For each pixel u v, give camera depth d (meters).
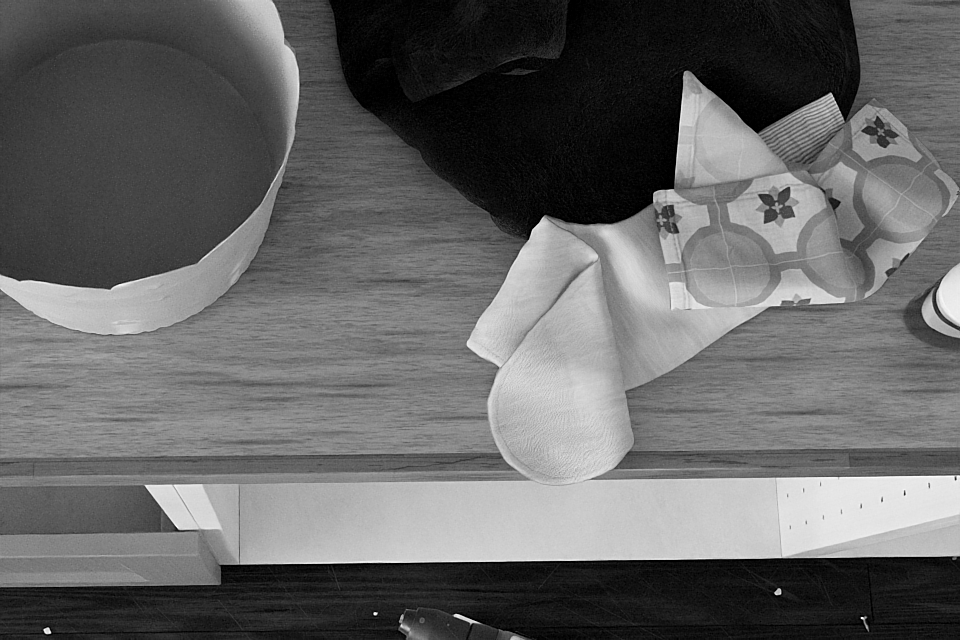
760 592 1.684
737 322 0.801
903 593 1.684
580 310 0.796
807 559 1.692
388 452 0.791
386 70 0.821
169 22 0.807
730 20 0.792
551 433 0.790
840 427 0.793
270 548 1.597
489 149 0.797
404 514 1.604
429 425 0.794
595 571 1.689
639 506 1.606
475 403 0.796
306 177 0.822
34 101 0.829
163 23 0.811
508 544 1.598
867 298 0.808
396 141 0.826
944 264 0.812
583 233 0.797
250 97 0.816
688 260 0.790
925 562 1.691
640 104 0.811
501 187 0.791
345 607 1.681
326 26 0.840
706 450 0.792
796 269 0.787
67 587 1.685
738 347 0.802
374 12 0.822
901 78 0.834
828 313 0.806
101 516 1.545
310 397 0.797
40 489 1.550
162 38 0.827
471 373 0.799
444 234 0.815
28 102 0.829
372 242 0.814
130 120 0.825
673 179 0.813
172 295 0.731
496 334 0.791
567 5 0.768
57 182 0.818
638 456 0.791
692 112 0.799
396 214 0.817
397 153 0.825
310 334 0.804
